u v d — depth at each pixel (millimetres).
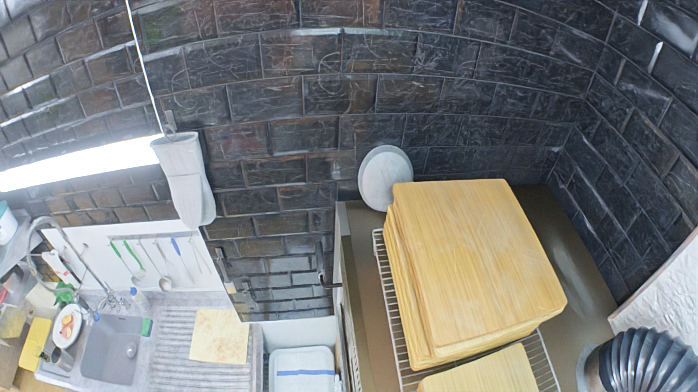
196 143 675
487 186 646
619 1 496
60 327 1279
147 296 1510
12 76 577
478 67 661
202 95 631
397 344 600
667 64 381
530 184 984
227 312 1504
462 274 490
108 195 1007
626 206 584
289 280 1173
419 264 506
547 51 626
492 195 625
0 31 475
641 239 524
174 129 668
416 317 514
